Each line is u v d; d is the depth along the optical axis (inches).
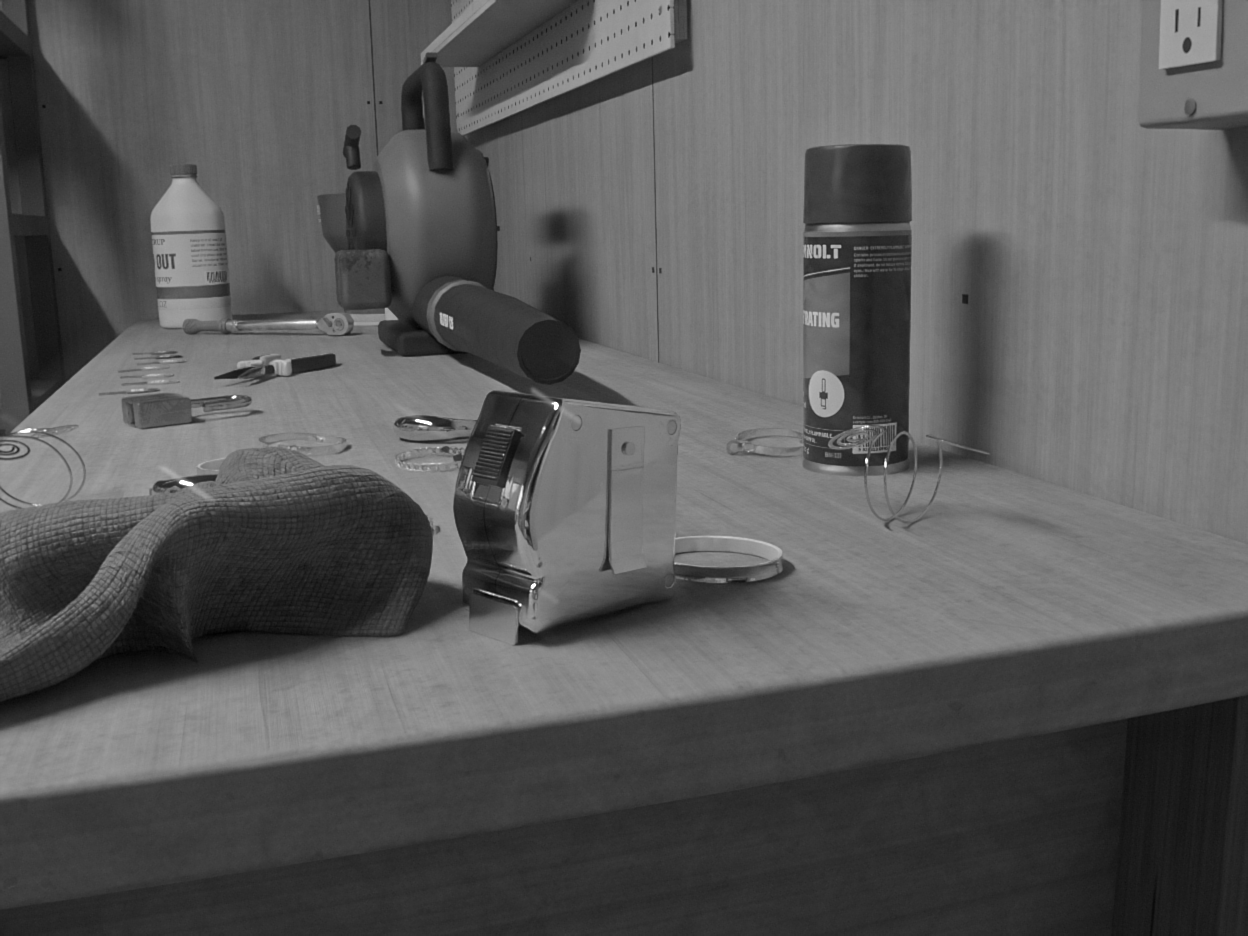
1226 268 22.47
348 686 16.47
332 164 94.03
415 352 58.28
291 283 94.70
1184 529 23.34
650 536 19.25
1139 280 24.75
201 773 14.11
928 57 31.47
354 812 14.74
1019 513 24.97
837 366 28.63
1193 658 18.38
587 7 56.43
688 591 20.34
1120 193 25.05
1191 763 21.12
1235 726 20.06
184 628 17.10
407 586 19.00
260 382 50.13
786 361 41.44
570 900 19.76
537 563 17.59
